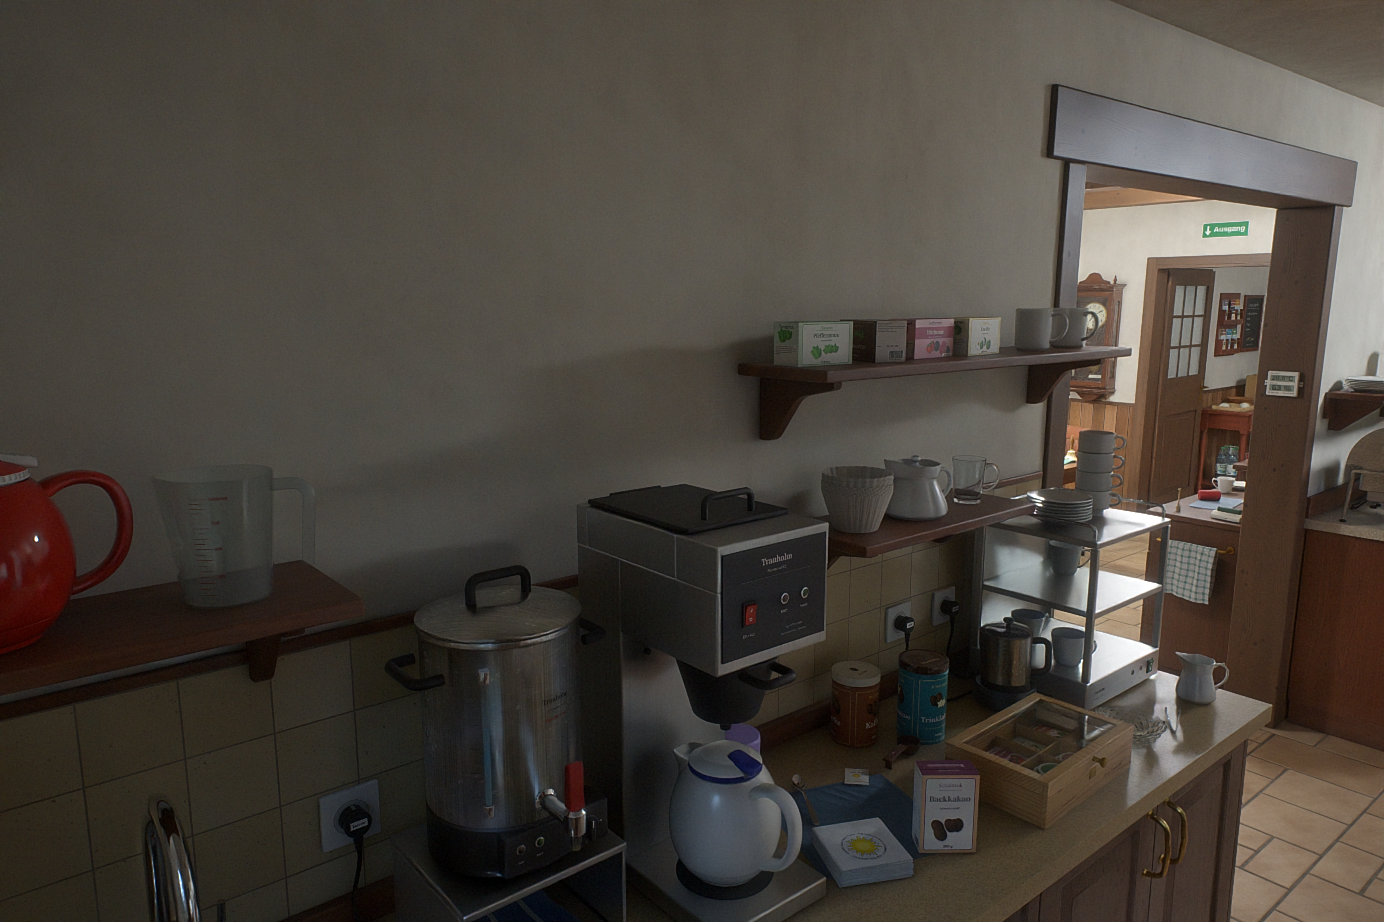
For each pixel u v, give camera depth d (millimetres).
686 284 1640
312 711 1307
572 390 1518
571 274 1487
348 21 1222
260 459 1225
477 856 1221
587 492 1565
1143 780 1793
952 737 1961
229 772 1247
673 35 1551
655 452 1647
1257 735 3928
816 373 1591
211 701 1220
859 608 2069
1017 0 2146
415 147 1300
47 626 964
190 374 1159
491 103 1362
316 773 1324
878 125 1904
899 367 1698
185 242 1136
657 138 1558
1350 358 3996
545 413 1491
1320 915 2803
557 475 1522
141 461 1138
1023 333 2119
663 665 1465
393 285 1306
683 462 1692
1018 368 2364
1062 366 2320
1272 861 3062
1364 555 3766
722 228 1676
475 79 1342
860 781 1771
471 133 1349
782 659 1927
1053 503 2108
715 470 1745
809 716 1974
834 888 1463
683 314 1645
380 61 1254
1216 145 2869
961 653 2321
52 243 1054
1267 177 3146
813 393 1683
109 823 1165
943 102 2027
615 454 1591
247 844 1276
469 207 1362
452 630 1184
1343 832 3235
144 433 1136
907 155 1975
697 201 1631
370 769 1375
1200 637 4294
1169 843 1835
